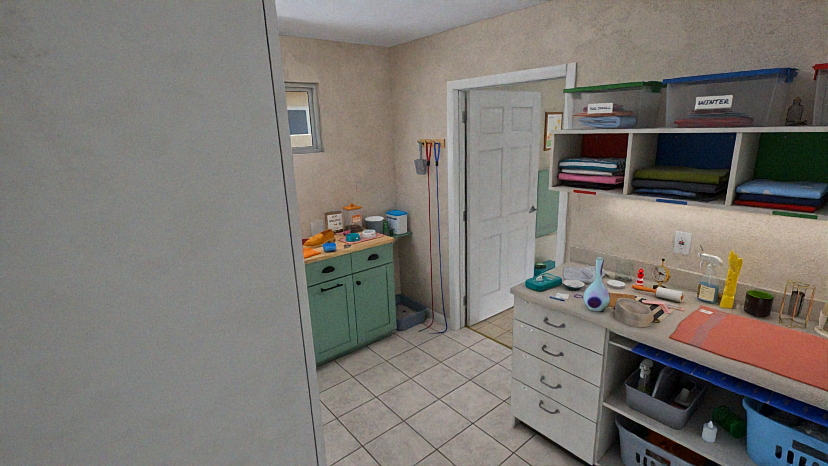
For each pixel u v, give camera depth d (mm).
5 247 445
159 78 508
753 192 1536
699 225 1942
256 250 626
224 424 642
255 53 575
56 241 472
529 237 3867
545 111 3953
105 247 503
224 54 550
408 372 2947
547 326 2025
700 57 1815
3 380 464
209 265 586
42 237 464
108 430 540
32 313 470
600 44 2137
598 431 1934
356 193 3538
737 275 1775
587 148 2289
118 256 513
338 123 3309
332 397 2704
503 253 3665
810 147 1590
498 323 3613
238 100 572
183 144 538
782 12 1586
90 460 533
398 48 3399
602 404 1892
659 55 1937
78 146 470
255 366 659
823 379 1311
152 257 538
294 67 2999
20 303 461
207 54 537
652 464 1892
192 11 518
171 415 588
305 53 3033
